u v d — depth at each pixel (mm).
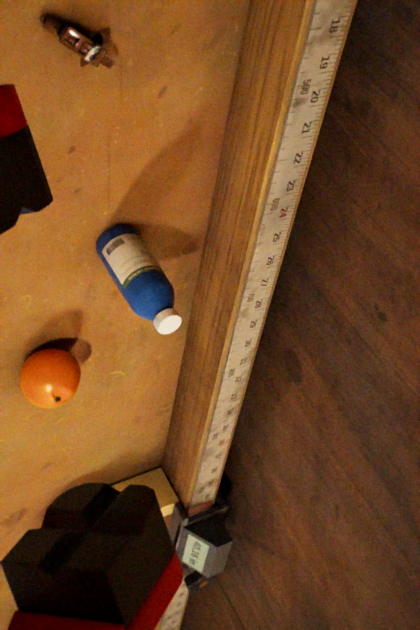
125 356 789
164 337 798
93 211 640
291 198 640
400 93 576
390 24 570
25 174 99
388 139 598
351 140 635
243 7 578
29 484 861
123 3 532
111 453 897
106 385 806
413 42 555
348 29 553
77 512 123
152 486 943
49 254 650
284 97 567
